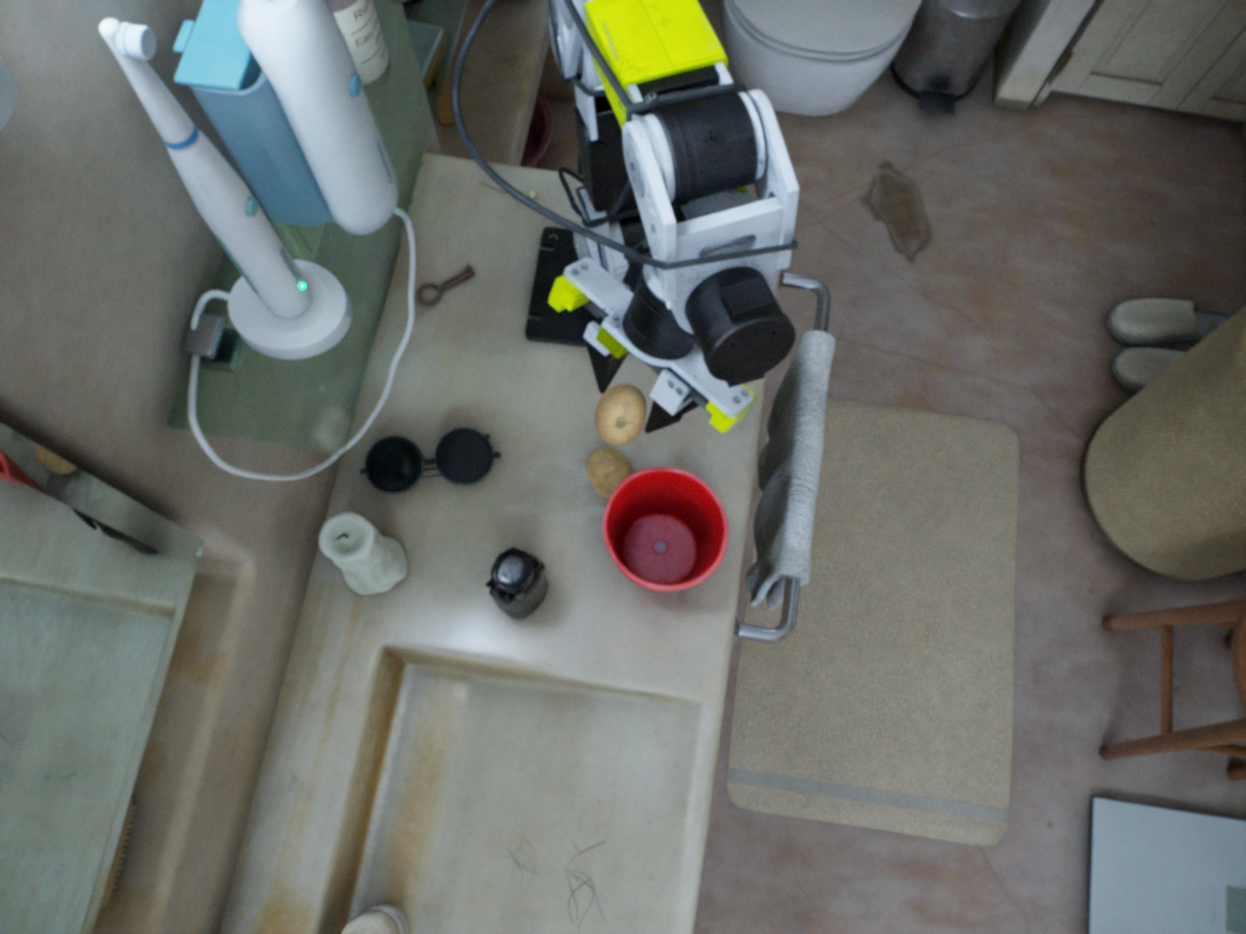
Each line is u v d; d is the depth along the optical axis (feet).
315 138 1.710
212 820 2.449
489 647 2.849
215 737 2.394
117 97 1.569
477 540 2.948
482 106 5.075
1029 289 6.420
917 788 5.425
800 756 5.477
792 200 1.740
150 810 2.301
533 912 2.767
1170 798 5.431
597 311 2.288
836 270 6.451
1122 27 6.001
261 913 2.622
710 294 1.849
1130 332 6.216
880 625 5.692
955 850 5.344
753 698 5.573
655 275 2.016
